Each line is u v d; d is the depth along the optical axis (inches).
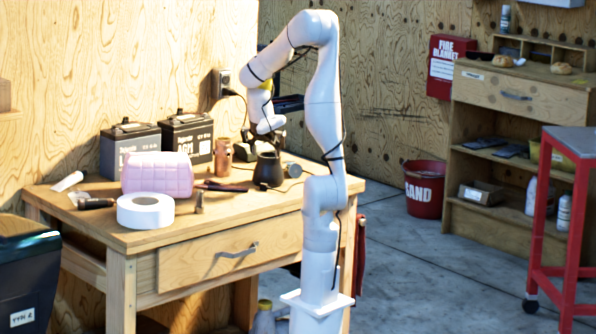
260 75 112.27
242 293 146.26
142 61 129.91
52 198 118.01
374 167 244.04
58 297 128.08
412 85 232.43
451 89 217.46
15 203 121.59
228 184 123.59
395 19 234.12
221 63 138.53
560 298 161.86
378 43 238.82
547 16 204.14
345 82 248.24
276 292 180.75
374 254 199.47
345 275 130.33
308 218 102.38
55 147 123.80
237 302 147.36
